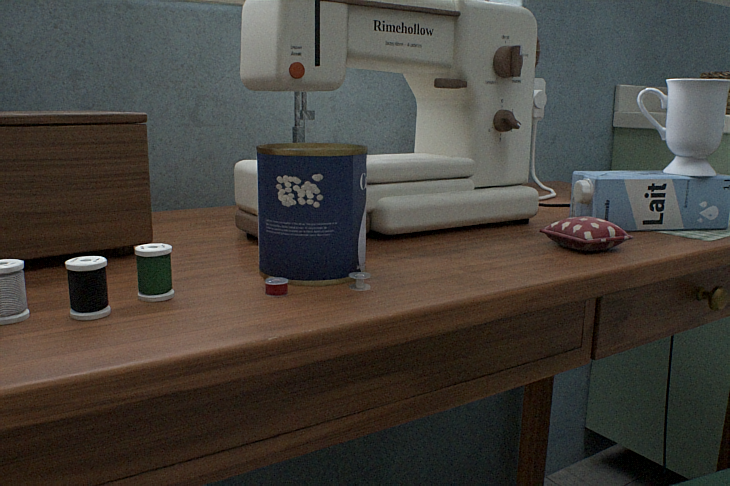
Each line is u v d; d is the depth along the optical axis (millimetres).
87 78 850
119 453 442
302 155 534
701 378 1351
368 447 1248
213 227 813
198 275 588
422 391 589
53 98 832
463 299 529
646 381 1468
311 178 538
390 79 1113
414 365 578
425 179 782
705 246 742
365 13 700
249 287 553
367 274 600
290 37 652
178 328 450
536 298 575
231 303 508
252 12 699
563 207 1013
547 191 1200
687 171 818
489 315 546
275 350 438
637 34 1455
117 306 496
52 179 587
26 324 452
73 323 456
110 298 516
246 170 720
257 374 434
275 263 564
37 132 571
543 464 1437
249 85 731
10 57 795
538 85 1253
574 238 691
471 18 766
